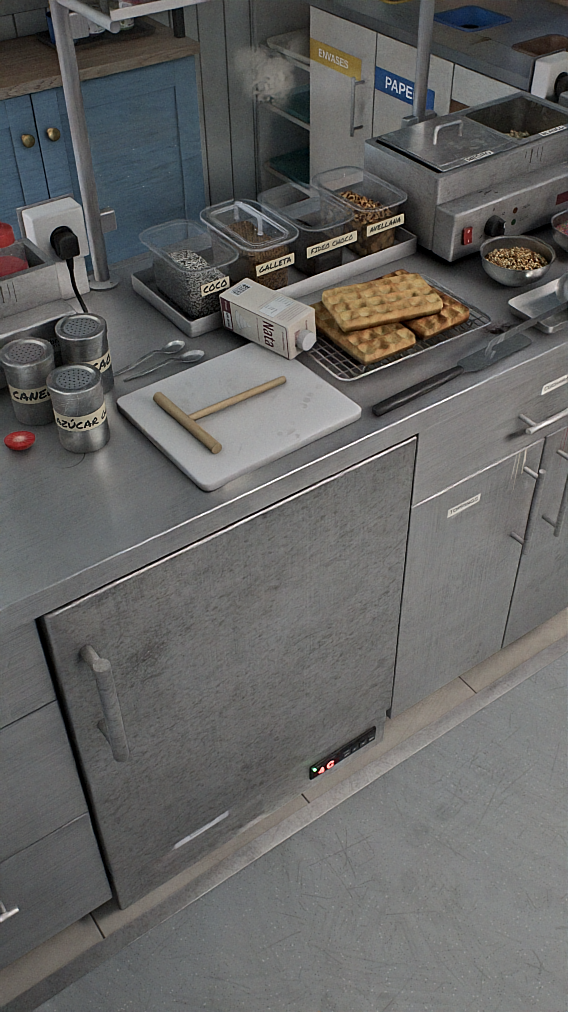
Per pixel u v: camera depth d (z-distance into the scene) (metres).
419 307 1.495
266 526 1.350
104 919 1.777
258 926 1.764
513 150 1.713
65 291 1.628
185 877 1.833
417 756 2.019
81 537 1.217
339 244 1.649
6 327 1.400
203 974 1.703
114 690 1.255
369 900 1.797
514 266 1.627
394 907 1.787
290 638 1.545
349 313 1.482
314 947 1.735
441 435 1.511
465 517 1.694
